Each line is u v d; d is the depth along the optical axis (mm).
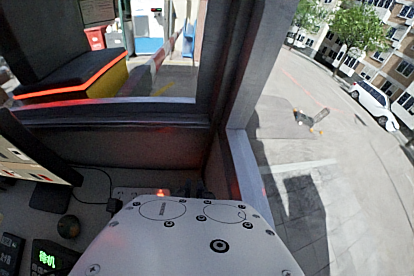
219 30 157
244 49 142
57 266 129
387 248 632
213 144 300
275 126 1895
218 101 219
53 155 171
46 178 188
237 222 63
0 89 205
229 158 202
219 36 164
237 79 170
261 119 1948
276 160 1464
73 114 227
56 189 271
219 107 230
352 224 936
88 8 2116
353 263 634
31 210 202
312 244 834
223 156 231
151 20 2518
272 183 1255
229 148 204
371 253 654
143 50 3117
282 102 2494
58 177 189
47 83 188
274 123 1942
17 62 121
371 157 1907
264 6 89
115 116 254
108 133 268
